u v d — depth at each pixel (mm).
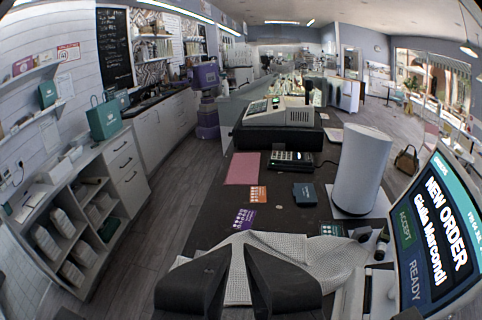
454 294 79
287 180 753
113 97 2002
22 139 857
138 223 1906
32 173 1012
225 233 570
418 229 201
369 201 510
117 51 2008
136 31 2159
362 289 294
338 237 474
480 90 1327
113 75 2080
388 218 300
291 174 783
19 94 702
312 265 447
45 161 1164
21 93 722
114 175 1535
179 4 2544
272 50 9335
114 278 1351
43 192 861
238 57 6619
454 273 95
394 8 2134
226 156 940
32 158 1002
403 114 4872
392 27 3785
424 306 117
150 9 2362
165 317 57
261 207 647
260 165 854
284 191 702
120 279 1350
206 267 87
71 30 1010
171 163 2881
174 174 2624
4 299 618
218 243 541
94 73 1596
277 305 61
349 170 500
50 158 1211
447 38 1761
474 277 59
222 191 729
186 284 67
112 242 1529
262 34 8911
